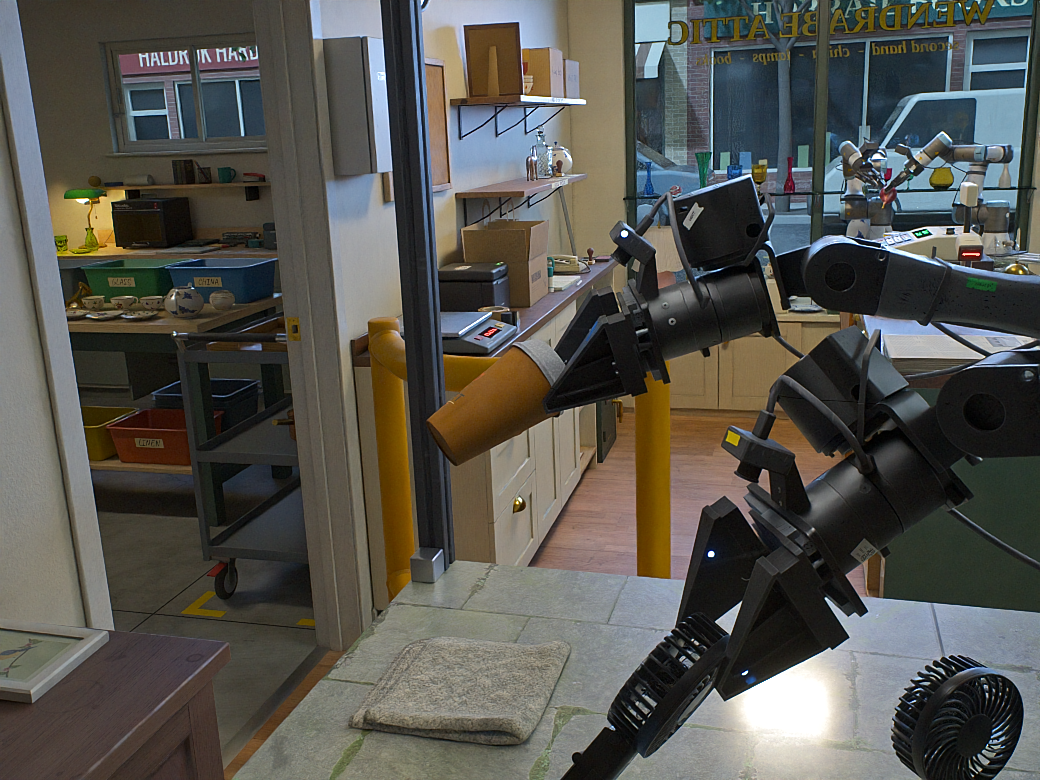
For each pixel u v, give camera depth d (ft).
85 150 21.471
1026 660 3.767
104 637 4.644
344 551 9.854
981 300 2.643
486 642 3.990
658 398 7.352
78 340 13.391
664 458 7.479
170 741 4.308
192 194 21.063
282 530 11.778
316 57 8.741
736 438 2.161
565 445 12.833
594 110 18.468
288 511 12.368
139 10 20.346
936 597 8.268
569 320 12.754
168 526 13.609
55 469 5.835
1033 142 16.933
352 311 9.678
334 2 9.146
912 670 3.730
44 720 4.052
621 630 4.112
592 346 2.778
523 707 3.473
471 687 3.642
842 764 3.210
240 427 11.902
